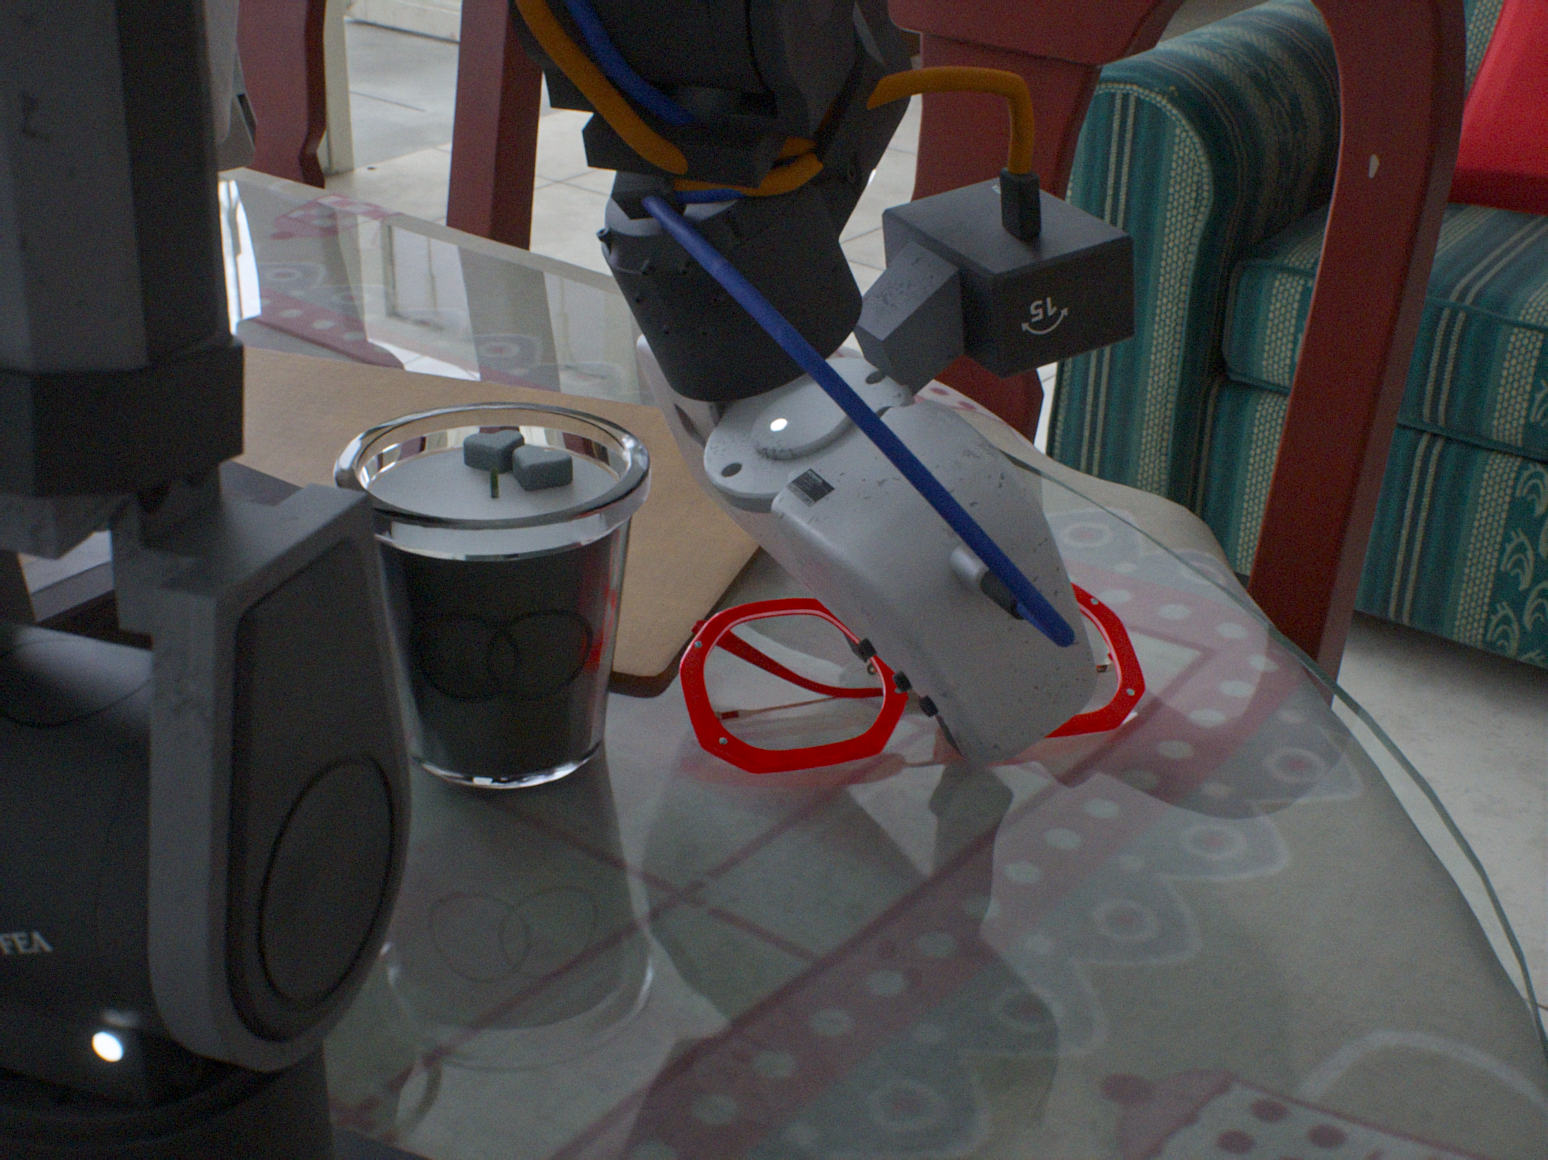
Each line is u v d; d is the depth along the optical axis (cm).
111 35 27.8
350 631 32.9
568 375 93.7
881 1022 54.9
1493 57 224.9
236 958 31.5
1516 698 222.2
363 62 447.2
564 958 57.0
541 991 55.7
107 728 32.3
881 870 60.9
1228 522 227.3
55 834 31.7
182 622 29.7
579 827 62.5
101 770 31.9
